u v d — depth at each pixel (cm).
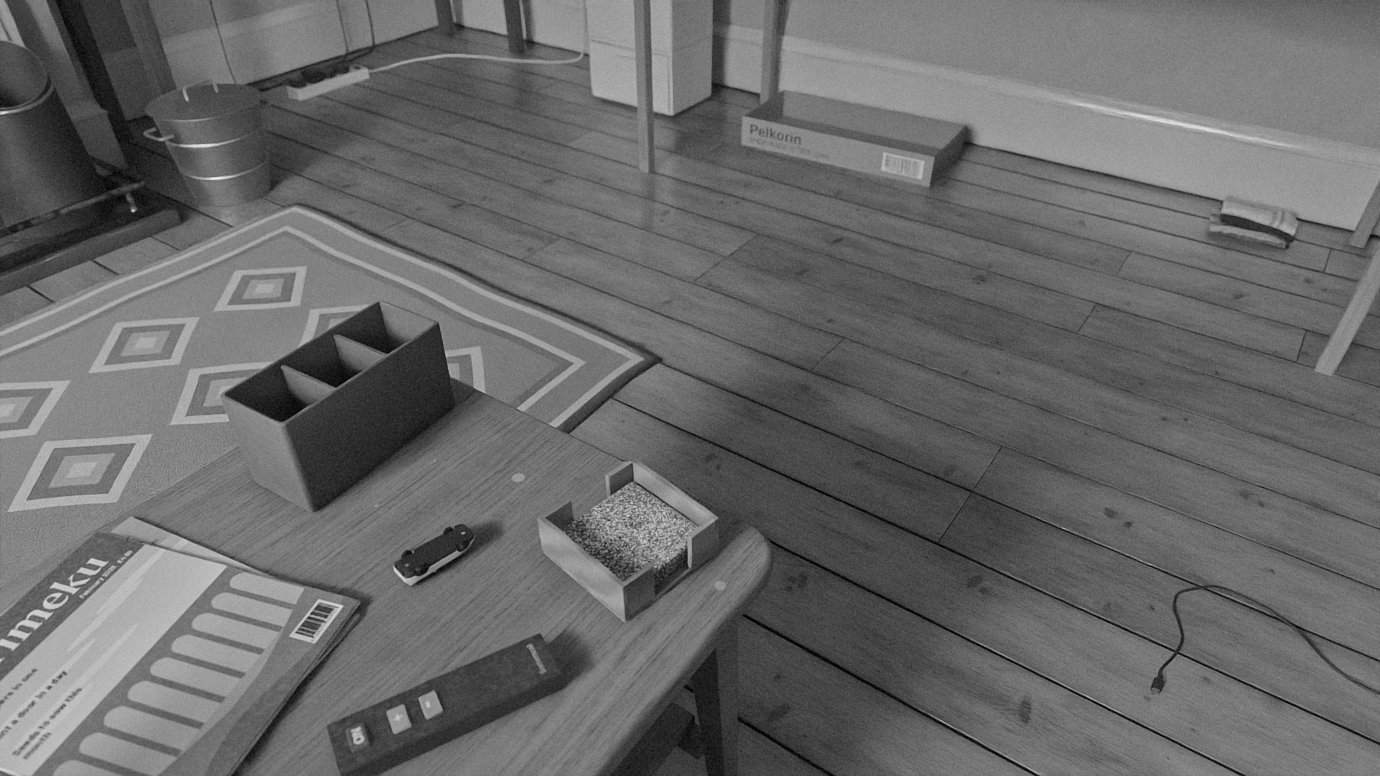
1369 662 123.0
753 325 189.7
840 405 168.1
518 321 189.5
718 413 166.3
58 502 146.7
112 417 164.2
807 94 277.1
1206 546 139.9
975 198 238.2
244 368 176.2
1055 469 154.0
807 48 283.1
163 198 238.8
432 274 205.2
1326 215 224.2
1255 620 128.6
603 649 74.1
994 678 121.0
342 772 63.5
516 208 233.8
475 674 69.9
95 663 72.1
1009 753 112.4
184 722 67.9
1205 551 139.1
